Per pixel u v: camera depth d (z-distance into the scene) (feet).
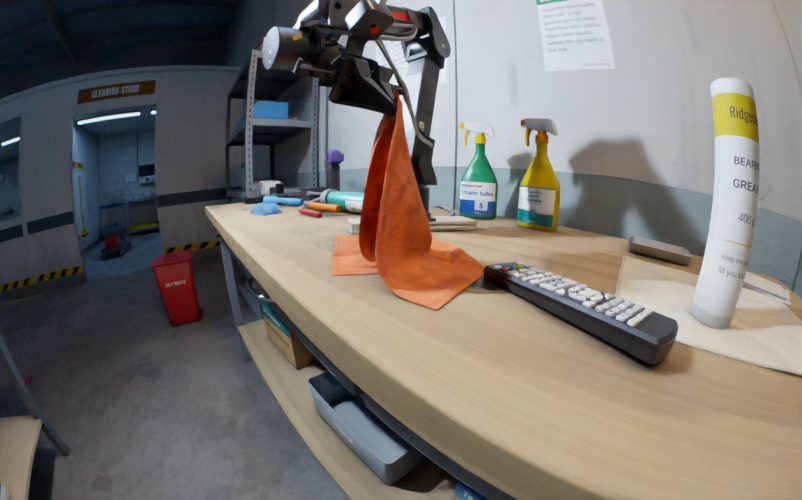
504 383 0.417
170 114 8.132
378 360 0.495
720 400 0.204
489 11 2.148
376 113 3.801
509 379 0.425
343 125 4.483
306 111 5.488
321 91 4.898
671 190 1.390
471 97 2.630
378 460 1.709
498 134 2.509
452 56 2.660
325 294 0.781
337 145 4.716
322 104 4.929
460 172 2.948
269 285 0.971
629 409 0.292
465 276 0.921
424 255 1.129
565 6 1.561
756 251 0.796
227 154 6.308
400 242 0.935
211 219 2.830
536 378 0.419
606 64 1.520
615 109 1.601
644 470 0.176
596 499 0.181
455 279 0.896
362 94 0.940
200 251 10.471
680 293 0.672
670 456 0.173
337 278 0.910
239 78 4.793
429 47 1.440
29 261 4.137
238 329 4.163
